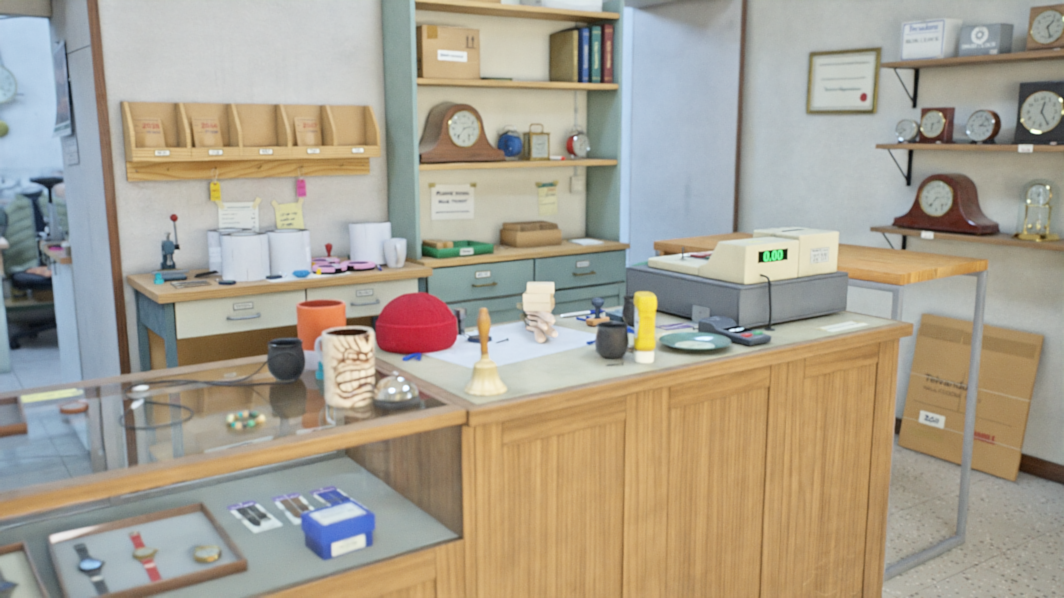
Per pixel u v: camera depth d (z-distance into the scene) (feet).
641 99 18.039
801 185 15.284
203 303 9.917
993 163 12.610
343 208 12.248
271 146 11.563
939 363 13.279
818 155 14.944
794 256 7.759
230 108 11.083
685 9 16.816
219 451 4.744
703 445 6.732
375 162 12.407
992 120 12.049
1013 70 12.267
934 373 13.330
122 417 5.281
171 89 10.836
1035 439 12.540
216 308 10.002
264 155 11.148
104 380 6.085
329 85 11.892
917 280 9.201
